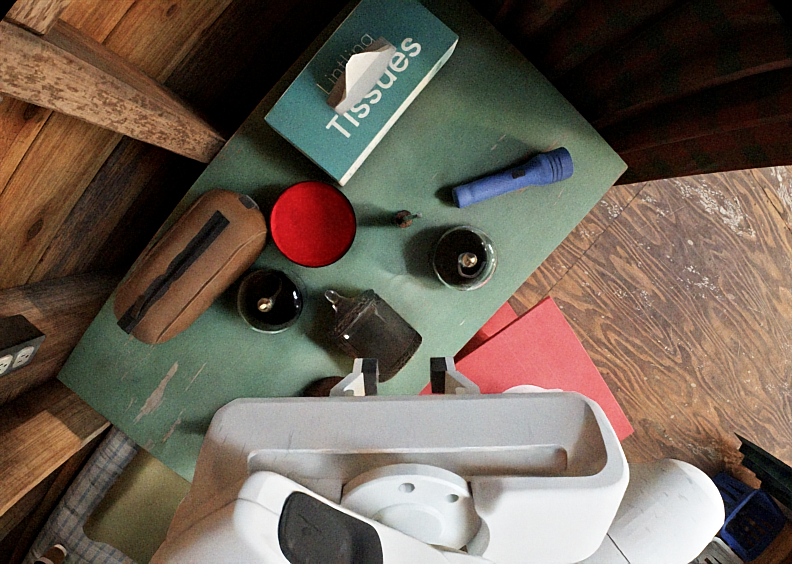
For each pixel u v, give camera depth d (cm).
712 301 154.9
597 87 56.7
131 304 47.2
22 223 52.5
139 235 89.8
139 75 44.4
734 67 33.6
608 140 65.3
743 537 166.1
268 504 9.6
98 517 104.0
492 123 56.9
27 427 59.8
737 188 146.9
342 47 47.6
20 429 58.4
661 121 52.4
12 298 57.8
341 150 49.8
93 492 102.6
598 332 154.6
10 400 85.4
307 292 60.0
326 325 61.1
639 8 38.2
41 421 62.8
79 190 59.4
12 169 44.1
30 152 45.0
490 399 21.2
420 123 56.5
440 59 48.8
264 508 9.5
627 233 148.1
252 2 61.0
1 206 46.4
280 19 71.9
